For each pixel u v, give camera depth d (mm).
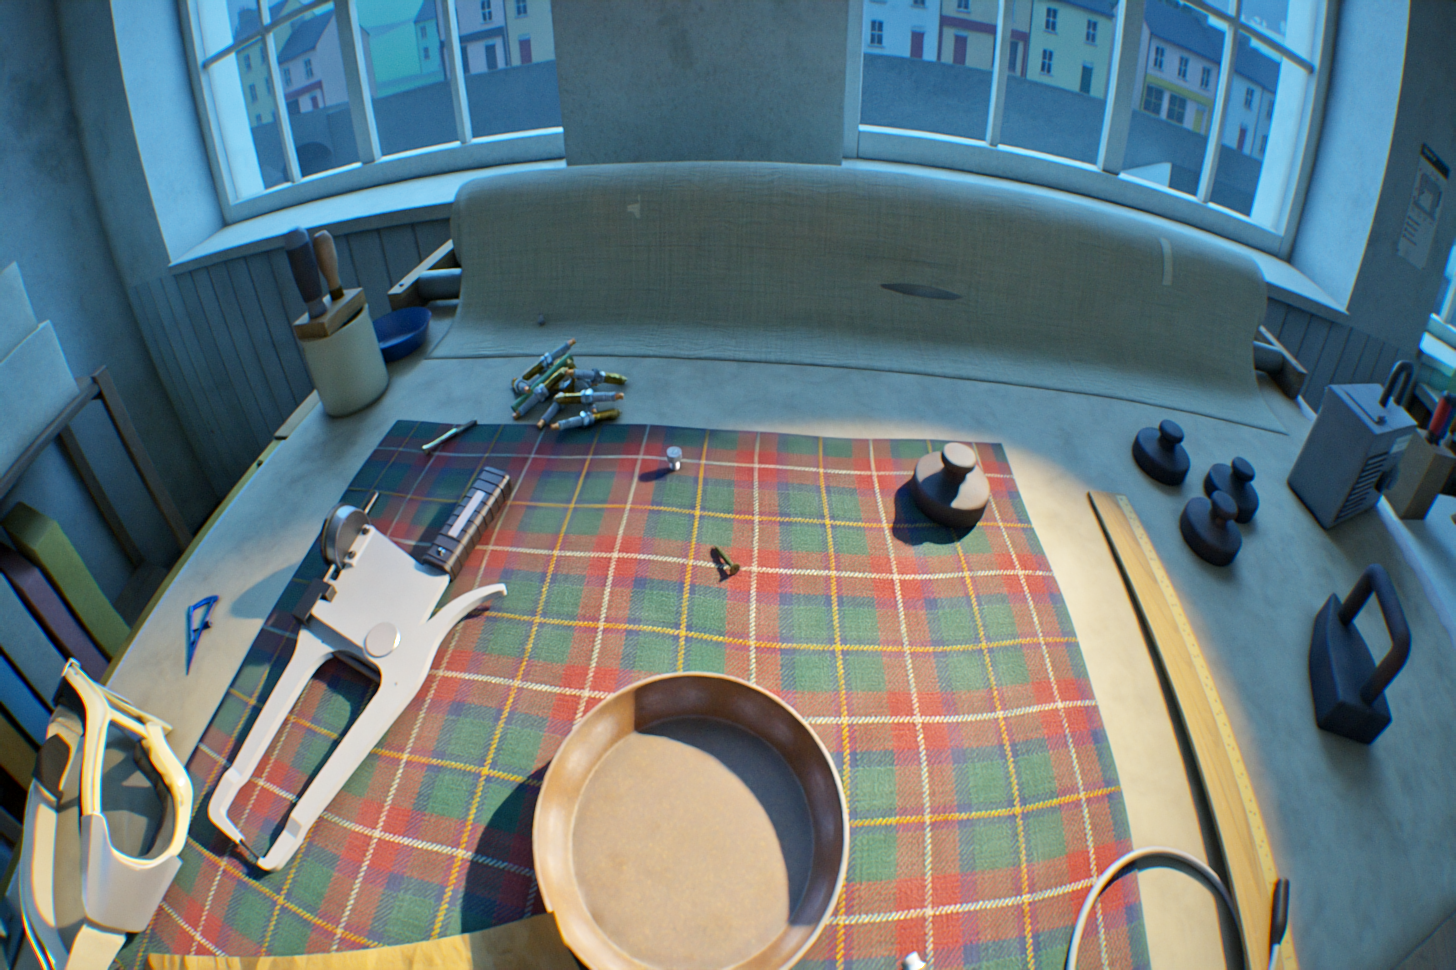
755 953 244
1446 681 218
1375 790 199
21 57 632
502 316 779
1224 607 367
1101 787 285
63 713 258
